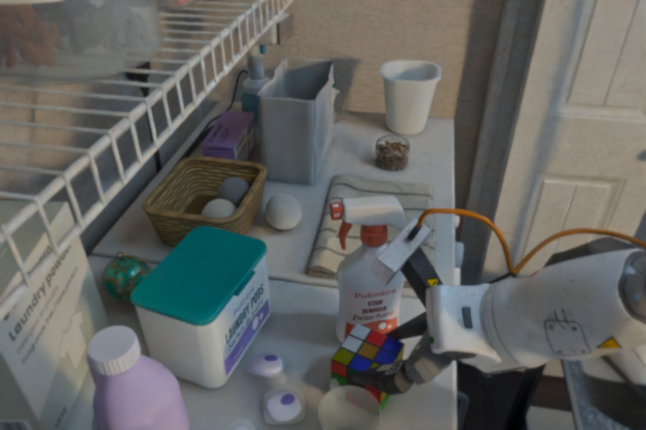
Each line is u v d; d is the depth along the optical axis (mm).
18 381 582
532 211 1532
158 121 1441
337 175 1151
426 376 565
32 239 628
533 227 1559
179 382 737
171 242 967
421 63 1318
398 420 687
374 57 1504
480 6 1372
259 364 734
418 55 1476
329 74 1135
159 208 981
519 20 1317
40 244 628
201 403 709
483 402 1836
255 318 777
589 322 437
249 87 1322
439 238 990
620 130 1340
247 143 1203
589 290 437
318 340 795
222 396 718
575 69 1282
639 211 1461
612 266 435
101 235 1232
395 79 1226
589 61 1262
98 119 1170
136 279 823
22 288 275
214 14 1523
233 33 1545
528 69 1305
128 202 1334
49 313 645
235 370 752
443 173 1177
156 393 494
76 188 1120
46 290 639
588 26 1220
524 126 1379
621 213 1475
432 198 1091
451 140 1301
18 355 581
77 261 721
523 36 1337
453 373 746
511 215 1542
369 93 1569
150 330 697
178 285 694
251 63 1299
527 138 1396
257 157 1241
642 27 1200
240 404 708
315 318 831
